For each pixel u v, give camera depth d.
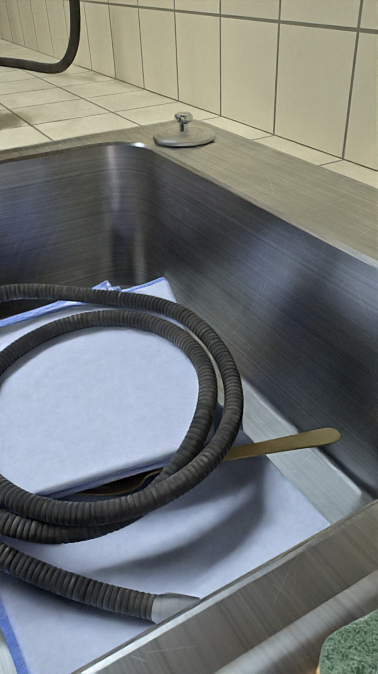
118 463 0.360
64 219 0.619
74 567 0.346
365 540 0.186
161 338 0.450
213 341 0.428
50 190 0.597
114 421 0.388
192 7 0.675
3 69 1.066
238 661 0.155
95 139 0.614
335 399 0.419
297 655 0.155
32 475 0.361
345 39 0.486
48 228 0.614
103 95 0.828
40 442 0.382
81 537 0.330
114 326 0.469
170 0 0.713
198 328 0.440
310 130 0.560
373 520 0.192
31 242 0.611
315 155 0.548
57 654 0.308
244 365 0.525
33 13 1.204
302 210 0.425
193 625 0.164
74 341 0.460
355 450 0.413
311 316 0.419
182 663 0.155
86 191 0.617
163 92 0.803
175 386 0.407
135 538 0.358
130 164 0.612
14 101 0.814
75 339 0.462
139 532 0.361
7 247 0.600
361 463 0.411
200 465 0.338
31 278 0.628
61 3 1.044
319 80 0.528
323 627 0.161
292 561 0.180
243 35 0.606
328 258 0.387
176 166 0.545
